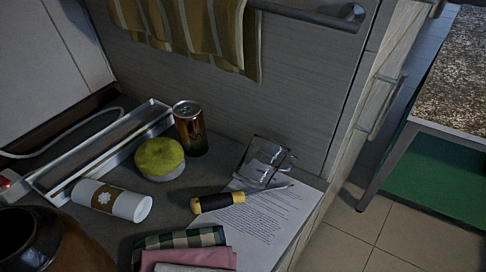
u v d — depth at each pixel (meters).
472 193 1.394
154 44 0.603
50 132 0.734
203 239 0.564
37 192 0.645
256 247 0.566
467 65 1.206
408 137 1.090
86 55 0.741
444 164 1.508
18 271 0.308
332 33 0.425
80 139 0.748
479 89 1.103
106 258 0.449
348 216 1.560
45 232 0.329
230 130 0.728
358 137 0.863
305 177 0.674
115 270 0.488
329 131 0.562
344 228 1.515
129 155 0.712
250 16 0.451
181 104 0.629
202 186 0.657
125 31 0.665
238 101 0.636
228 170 0.686
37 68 0.661
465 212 1.328
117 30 0.678
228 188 0.654
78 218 0.605
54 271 0.332
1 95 0.627
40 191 0.585
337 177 0.906
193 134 0.641
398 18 0.421
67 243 0.346
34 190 0.649
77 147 0.664
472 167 1.495
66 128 0.766
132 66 0.751
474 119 0.997
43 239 0.325
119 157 0.688
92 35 0.731
